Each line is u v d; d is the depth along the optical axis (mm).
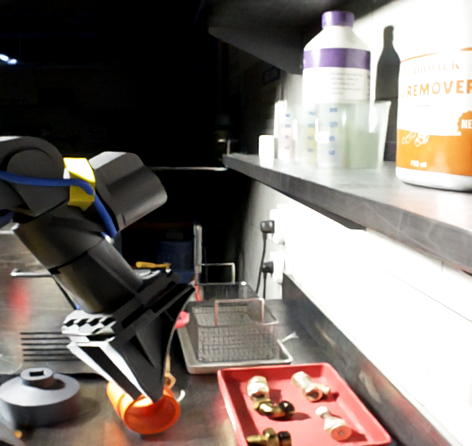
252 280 1860
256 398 822
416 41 355
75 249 449
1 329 853
